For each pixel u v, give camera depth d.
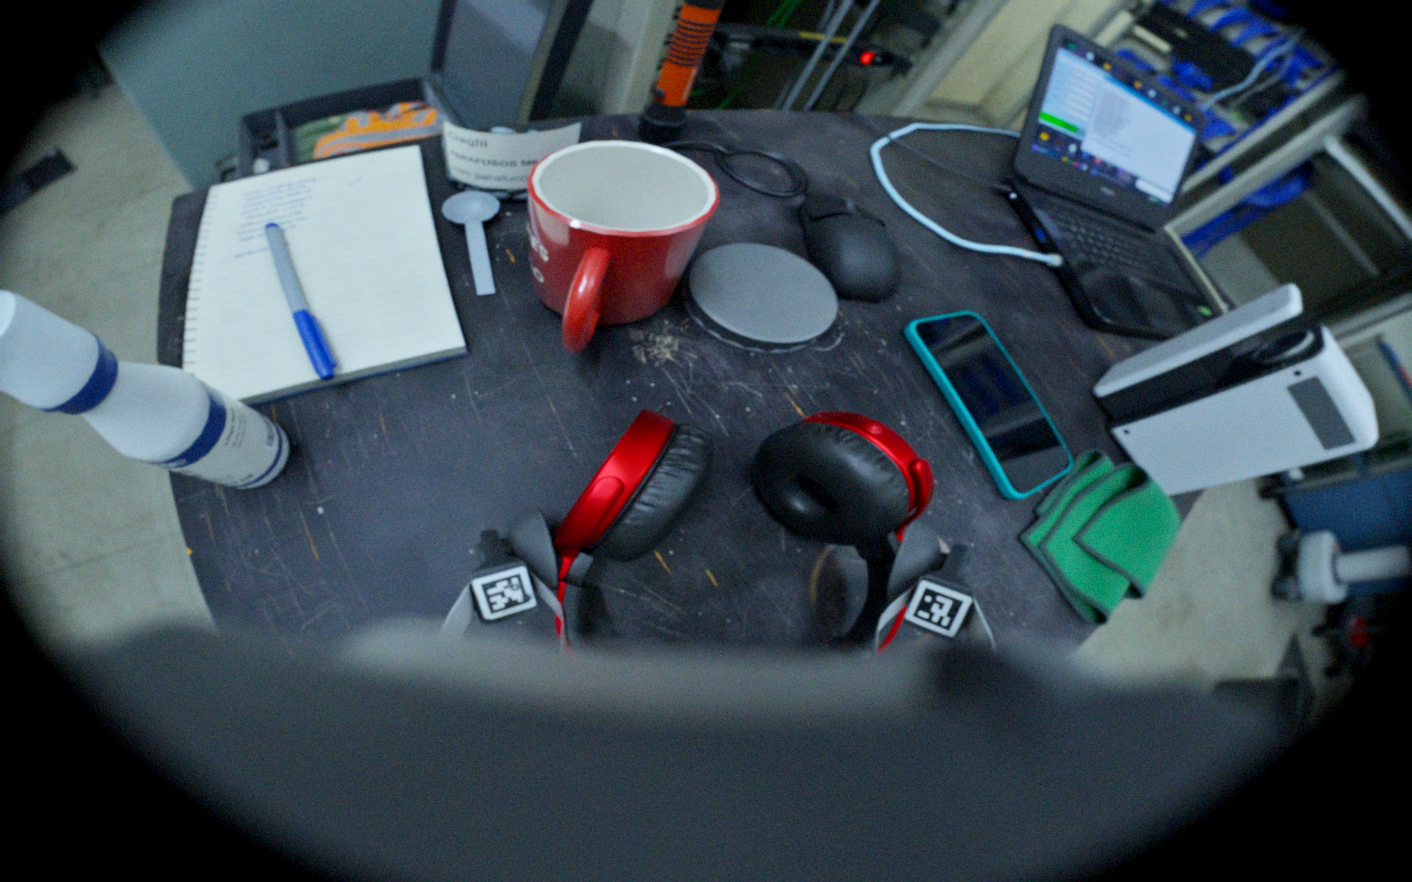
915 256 0.366
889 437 0.191
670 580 0.211
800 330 0.279
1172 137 0.453
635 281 0.220
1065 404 0.334
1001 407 0.301
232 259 0.214
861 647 0.194
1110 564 0.252
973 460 0.285
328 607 0.164
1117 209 0.512
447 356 0.234
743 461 0.248
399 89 0.673
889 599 0.162
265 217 0.231
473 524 0.201
